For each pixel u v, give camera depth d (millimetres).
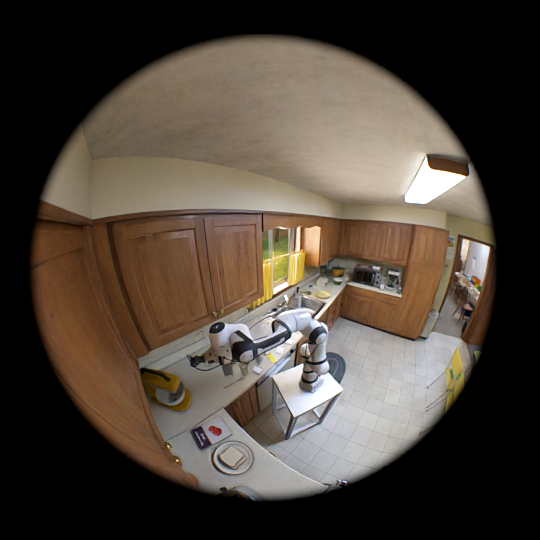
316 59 121
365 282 2495
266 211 1148
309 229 2189
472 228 1068
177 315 794
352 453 665
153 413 609
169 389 633
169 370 1004
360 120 323
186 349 1171
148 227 607
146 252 623
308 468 627
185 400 753
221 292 1011
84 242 326
